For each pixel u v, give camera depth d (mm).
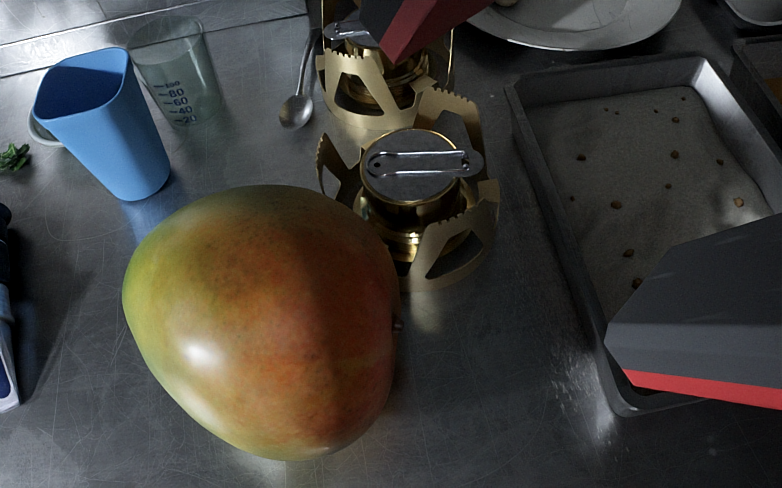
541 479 290
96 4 491
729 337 53
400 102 435
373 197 336
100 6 493
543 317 341
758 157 349
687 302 63
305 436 243
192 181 429
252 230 254
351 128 443
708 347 55
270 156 435
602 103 404
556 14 492
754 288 55
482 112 439
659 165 370
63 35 511
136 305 268
